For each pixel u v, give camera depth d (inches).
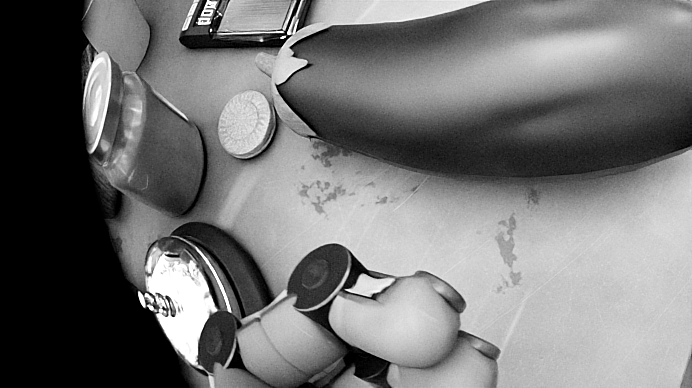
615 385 6.30
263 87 6.75
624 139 6.04
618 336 6.95
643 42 6.04
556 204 8.15
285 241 5.42
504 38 5.55
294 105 5.20
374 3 9.10
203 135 5.39
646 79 5.92
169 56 5.50
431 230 6.90
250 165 5.78
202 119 5.53
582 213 8.24
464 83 5.24
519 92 5.35
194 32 5.72
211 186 5.00
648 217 8.69
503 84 5.32
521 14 5.88
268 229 5.34
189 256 3.02
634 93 5.85
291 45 5.38
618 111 5.81
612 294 7.44
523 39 5.57
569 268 7.47
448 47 5.42
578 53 5.64
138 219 2.92
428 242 6.74
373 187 6.87
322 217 6.07
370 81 5.19
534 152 5.65
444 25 5.76
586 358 6.49
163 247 2.54
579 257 7.67
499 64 5.37
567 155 5.84
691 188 9.49
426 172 5.93
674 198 9.18
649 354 6.89
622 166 6.57
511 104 5.33
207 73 6.07
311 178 6.36
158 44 5.35
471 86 5.25
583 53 5.66
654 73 5.99
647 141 6.26
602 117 5.73
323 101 5.17
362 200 6.63
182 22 6.11
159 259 2.27
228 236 4.55
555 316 6.81
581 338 6.70
